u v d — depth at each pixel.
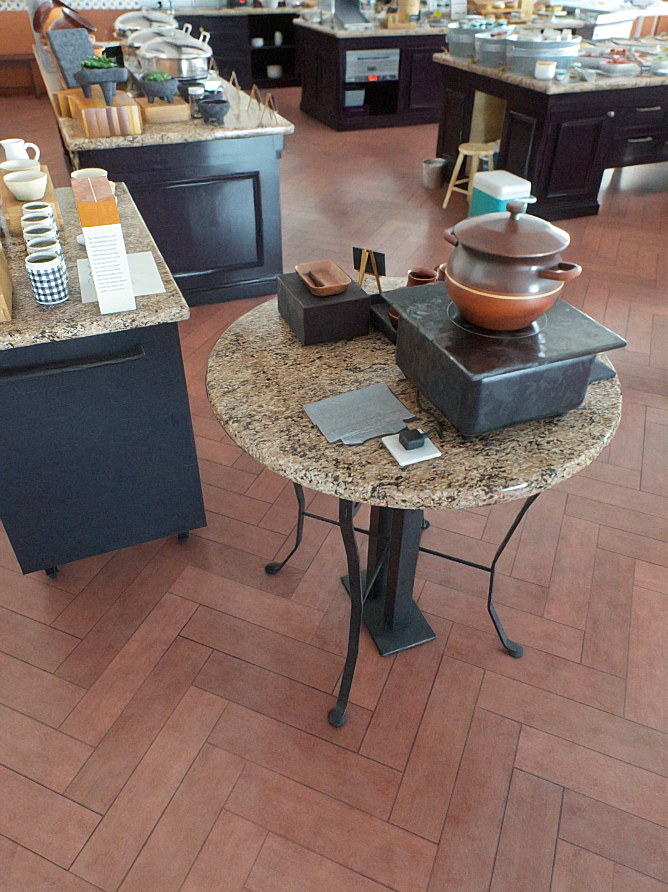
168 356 1.771
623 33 8.144
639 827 1.563
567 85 4.265
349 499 1.191
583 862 1.502
